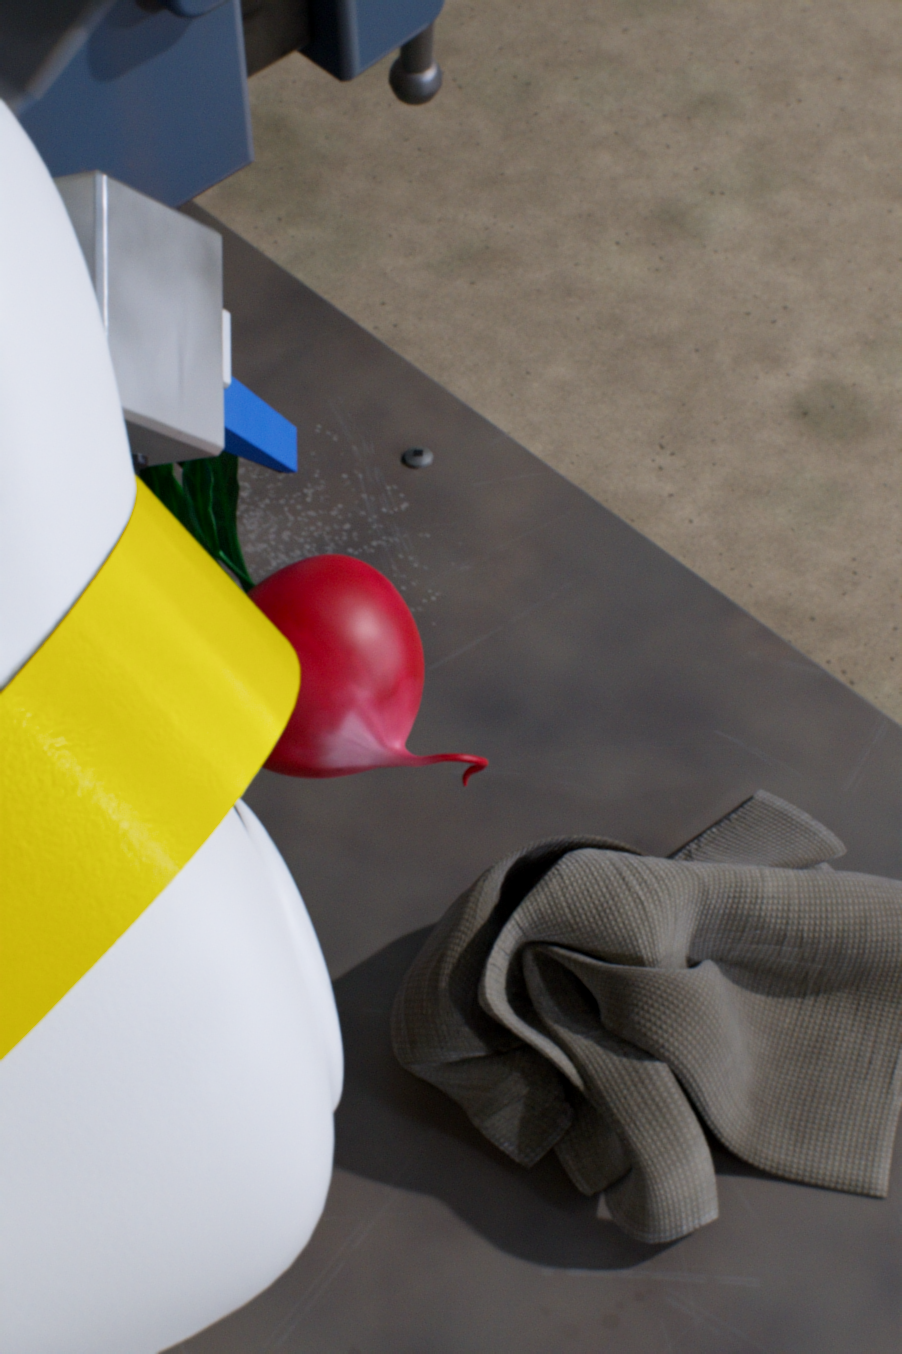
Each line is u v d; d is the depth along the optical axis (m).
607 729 1.017
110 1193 0.349
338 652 0.693
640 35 2.703
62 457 0.342
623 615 1.049
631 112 2.637
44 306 0.344
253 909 0.360
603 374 2.435
